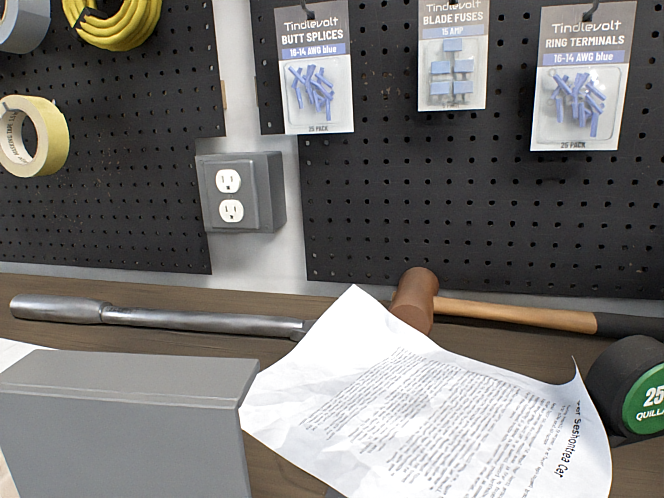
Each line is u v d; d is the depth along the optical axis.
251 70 0.556
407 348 0.447
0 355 0.472
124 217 0.657
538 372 0.397
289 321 0.474
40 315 0.542
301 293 0.639
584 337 0.453
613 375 0.293
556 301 0.540
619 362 0.294
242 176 0.534
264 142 0.582
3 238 0.748
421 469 0.290
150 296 0.626
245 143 0.590
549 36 0.405
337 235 0.569
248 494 0.203
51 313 0.537
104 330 0.526
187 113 0.574
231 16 0.541
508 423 0.328
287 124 0.511
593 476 0.276
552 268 0.506
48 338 0.510
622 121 0.439
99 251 0.692
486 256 0.523
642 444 0.301
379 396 0.371
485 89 0.436
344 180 0.543
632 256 0.477
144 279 0.714
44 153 0.569
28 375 0.216
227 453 0.194
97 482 0.214
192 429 0.193
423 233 0.536
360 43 0.488
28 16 0.521
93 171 0.646
